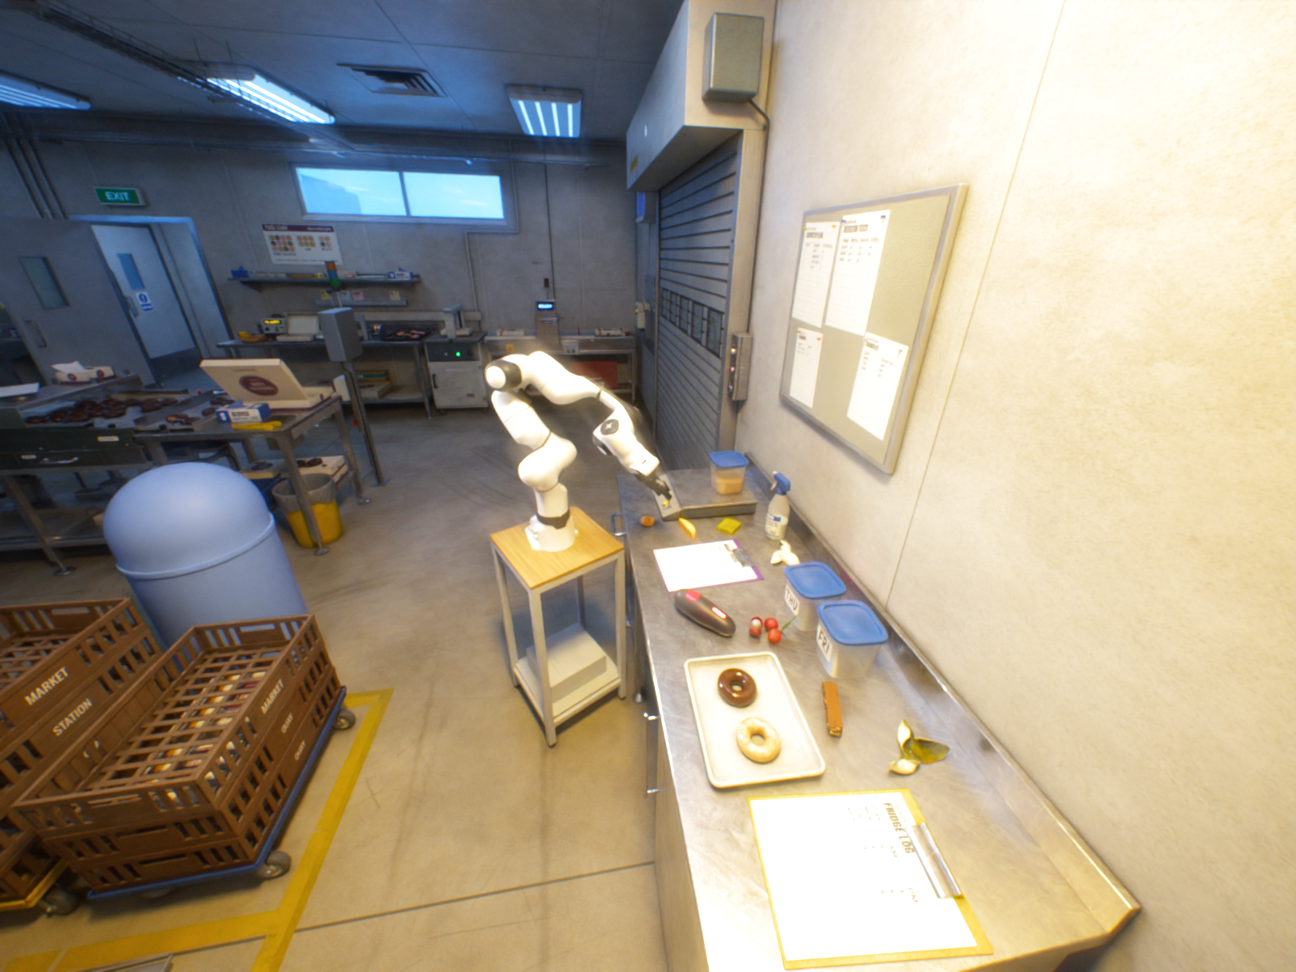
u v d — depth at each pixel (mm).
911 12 1016
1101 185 669
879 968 657
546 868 1477
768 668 1127
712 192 2337
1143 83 614
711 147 2140
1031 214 773
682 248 3092
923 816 837
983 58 847
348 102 3955
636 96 3664
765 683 1087
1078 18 688
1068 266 719
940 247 942
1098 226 675
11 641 1546
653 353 4682
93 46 2921
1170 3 583
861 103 1205
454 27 2580
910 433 1087
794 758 926
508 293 5657
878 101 1139
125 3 2389
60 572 2736
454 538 3153
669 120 2015
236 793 1293
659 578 1436
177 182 4715
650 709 1998
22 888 1258
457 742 1850
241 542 1790
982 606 911
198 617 1752
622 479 2057
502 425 5200
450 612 2511
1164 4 589
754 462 2059
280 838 1540
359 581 2730
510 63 3063
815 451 1540
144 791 1156
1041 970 717
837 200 1337
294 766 1549
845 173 1291
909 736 960
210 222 4894
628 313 5990
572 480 3982
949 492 979
